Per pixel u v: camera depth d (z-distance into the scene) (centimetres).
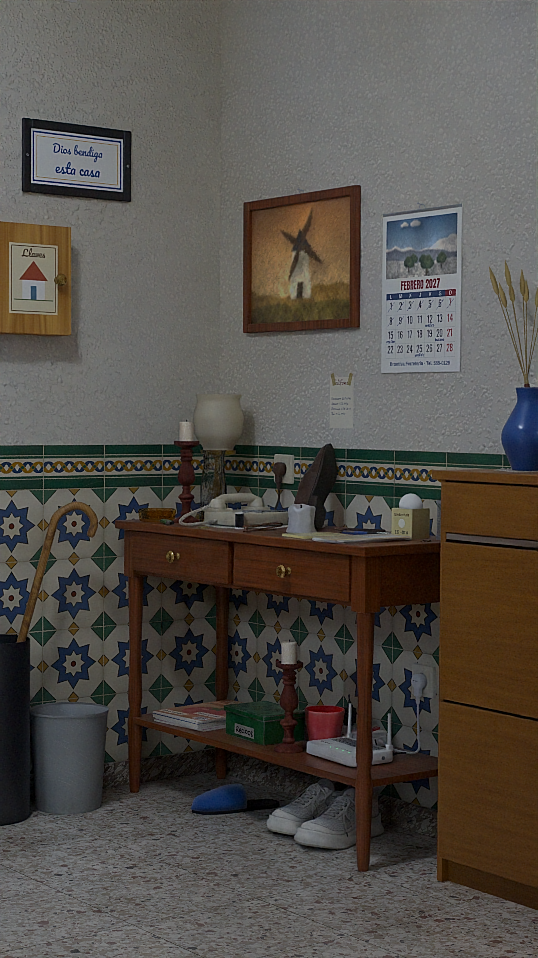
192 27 497.4
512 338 395.0
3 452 464.7
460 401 424.6
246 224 491.8
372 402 451.6
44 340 471.1
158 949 343.1
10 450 466.0
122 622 490.1
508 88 409.5
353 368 457.7
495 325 414.3
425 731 437.2
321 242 466.5
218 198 505.3
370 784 400.9
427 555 410.0
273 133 484.3
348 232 457.2
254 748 437.9
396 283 442.3
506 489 372.3
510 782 373.0
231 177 501.0
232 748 442.3
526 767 369.0
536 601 365.7
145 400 492.1
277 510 465.1
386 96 445.1
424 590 409.8
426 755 431.0
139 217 488.6
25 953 340.2
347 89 457.7
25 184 464.2
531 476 365.4
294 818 432.7
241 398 498.9
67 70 472.5
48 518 474.0
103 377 483.2
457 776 386.4
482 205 417.2
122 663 490.7
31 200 467.1
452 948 345.4
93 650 484.5
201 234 502.0
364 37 451.8
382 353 447.2
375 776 405.7
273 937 351.4
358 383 456.1
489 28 414.3
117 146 482.3
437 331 430.1
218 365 507.5
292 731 434.3
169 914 366.7
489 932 356.2
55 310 464.0
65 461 476.6
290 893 383.3
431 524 434.0
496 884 382.1
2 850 418.7
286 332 481.0
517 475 368.7
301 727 447.3
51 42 469.2
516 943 349.0
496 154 413.1
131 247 487.3
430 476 433.9
